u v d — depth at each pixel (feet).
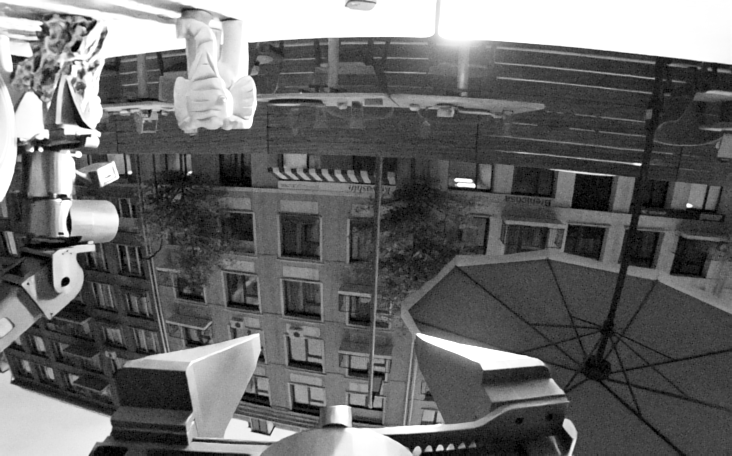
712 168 9.123
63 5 1.102
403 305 8.029
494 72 7.451
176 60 10.964
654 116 6.071
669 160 9.319
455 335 8.097
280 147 11.220
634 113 9.171
